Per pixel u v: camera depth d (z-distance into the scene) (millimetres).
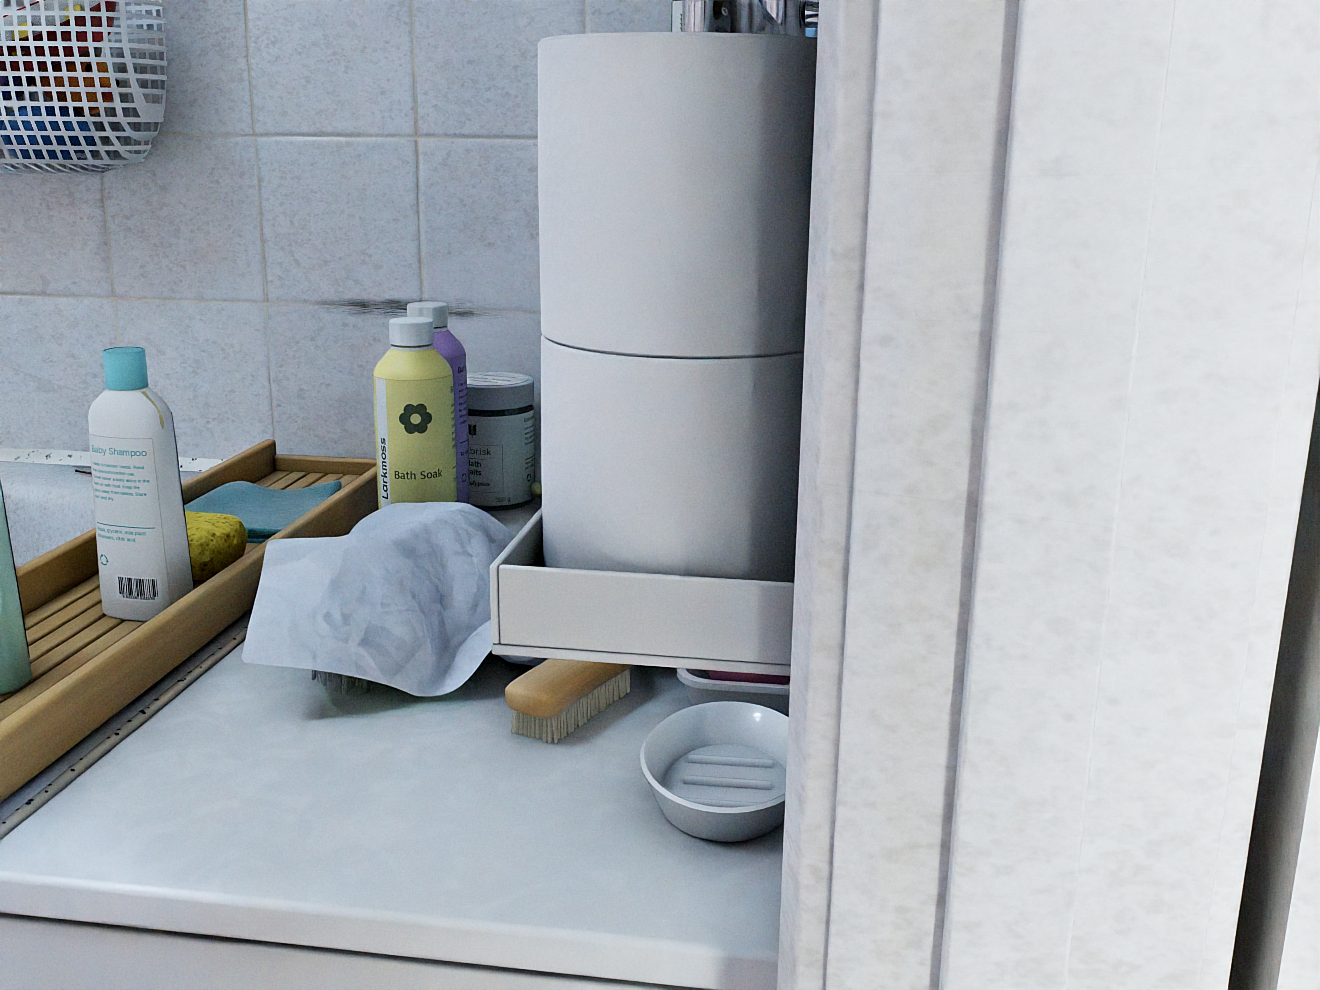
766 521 438
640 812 667
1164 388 316
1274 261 305
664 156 402
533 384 1183
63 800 672
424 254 1220
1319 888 343
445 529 842
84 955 615
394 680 775
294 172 1218
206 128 1219
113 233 1261
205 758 718
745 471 430
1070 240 299
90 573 972
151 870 610
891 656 345
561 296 435
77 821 652
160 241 1256
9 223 1276
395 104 1187
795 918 380
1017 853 342
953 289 318
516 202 1193
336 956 594
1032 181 297
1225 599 328
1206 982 363
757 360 422
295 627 756
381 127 1195
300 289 1248
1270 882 375
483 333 1232
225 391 1287
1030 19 288
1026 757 334
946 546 335
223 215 1240
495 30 1156
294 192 1223
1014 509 318
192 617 843
